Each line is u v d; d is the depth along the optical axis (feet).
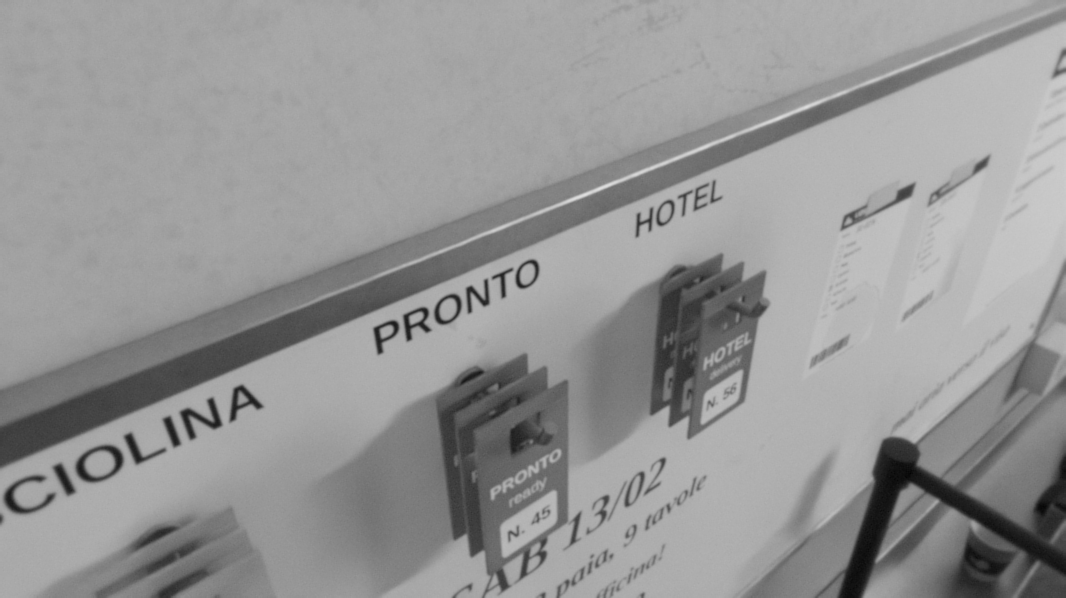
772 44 1.374
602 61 1.127
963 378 3.005
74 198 0.755
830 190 1.638
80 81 0.715
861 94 1.521
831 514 2.622
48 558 0.844
